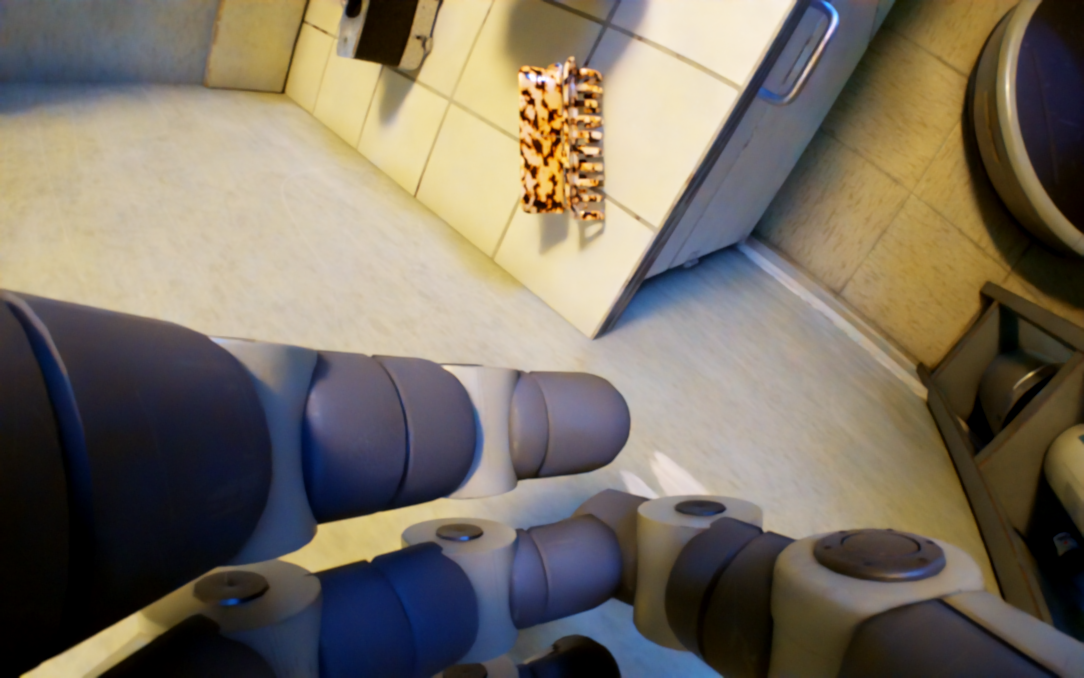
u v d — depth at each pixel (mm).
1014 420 490
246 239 261
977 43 700
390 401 57
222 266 232
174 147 299
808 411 453
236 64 430
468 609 63
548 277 366
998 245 790
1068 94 482
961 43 719
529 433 77
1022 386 577
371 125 433
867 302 988
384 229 351
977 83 657
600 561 83
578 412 83
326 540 152
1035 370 554
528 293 375
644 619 80
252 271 242
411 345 262
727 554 66
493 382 74
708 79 267
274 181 331
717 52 259
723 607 59
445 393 66
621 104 301
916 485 443
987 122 628
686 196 310
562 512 217
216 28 384
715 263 753
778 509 294
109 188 226
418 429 59
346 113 450
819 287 1035
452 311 307
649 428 304
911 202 879
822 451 396
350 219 339
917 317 929
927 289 903
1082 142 489
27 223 170
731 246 949
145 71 361
